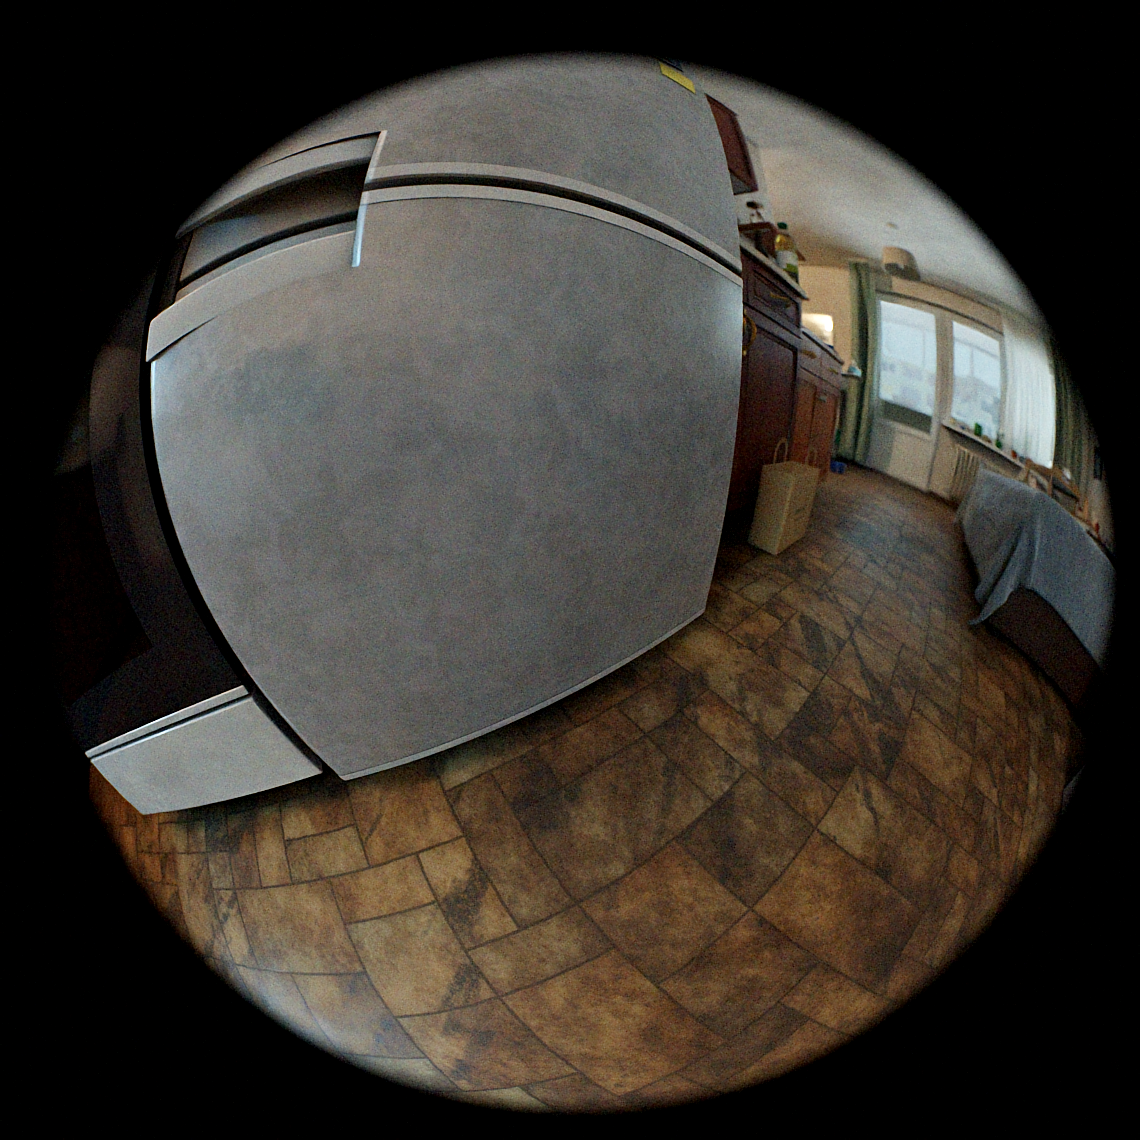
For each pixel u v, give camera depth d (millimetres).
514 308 176
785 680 504
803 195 805
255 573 160
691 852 289
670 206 169
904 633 563
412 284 132
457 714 323
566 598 333
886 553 930
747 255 490
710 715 462
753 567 834
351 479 177
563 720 467
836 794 309
